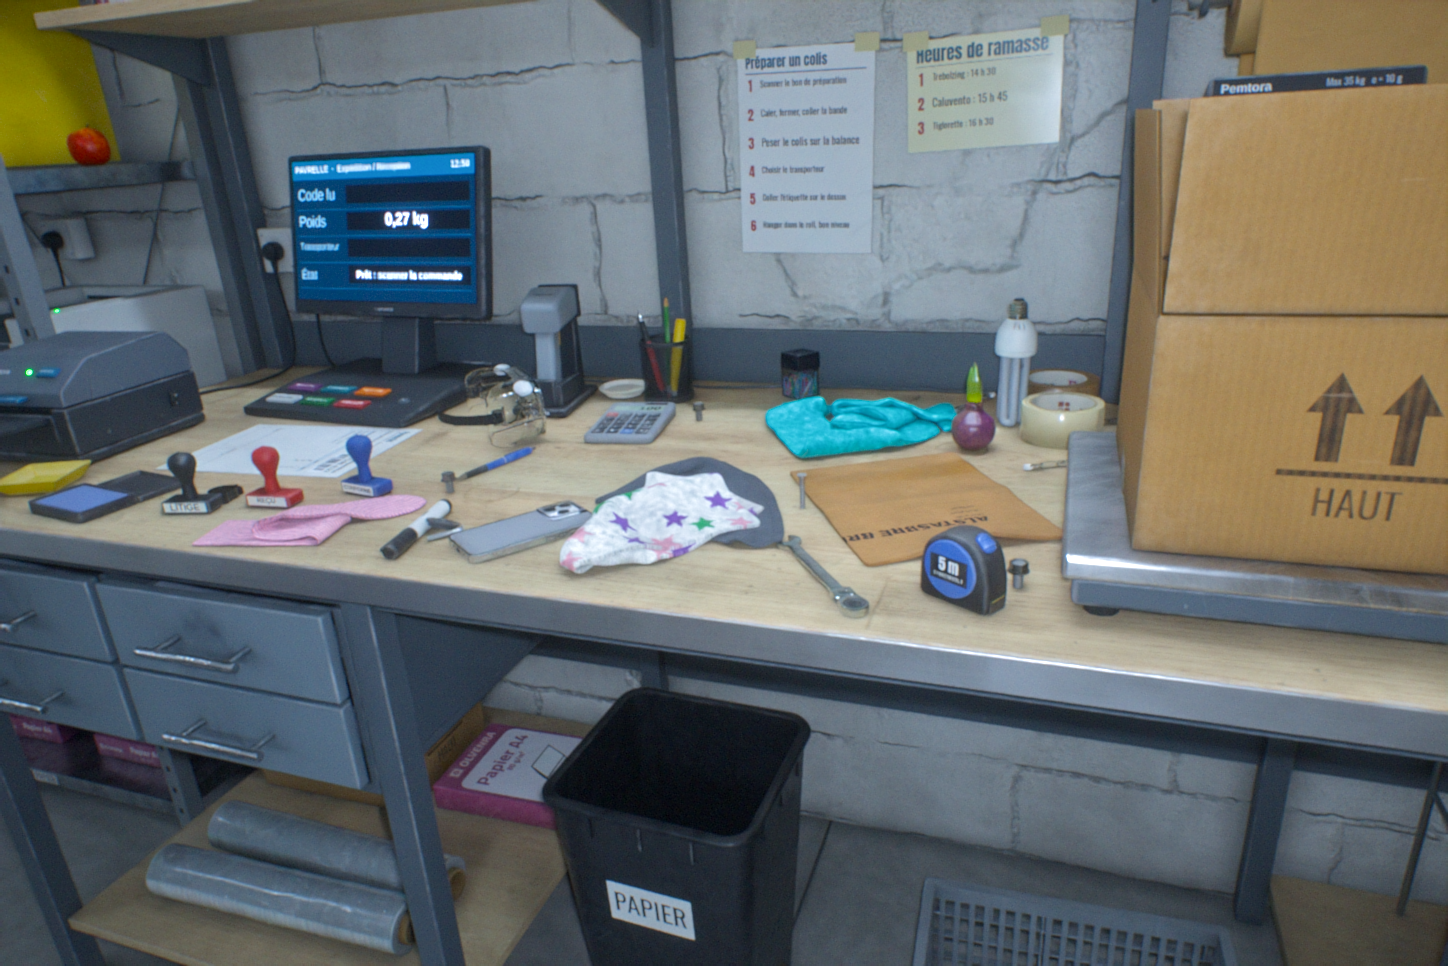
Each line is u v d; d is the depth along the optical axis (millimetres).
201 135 1770
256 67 1718
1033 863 1753
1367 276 649
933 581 836
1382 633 718
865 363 1513
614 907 1335
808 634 806
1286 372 689
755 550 961
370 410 1481
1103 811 1677
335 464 1295
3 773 1438
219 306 1952
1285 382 692
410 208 1549
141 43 1576
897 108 1377
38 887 1525
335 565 982
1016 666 751
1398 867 1531
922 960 1240
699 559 948
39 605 1214
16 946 1698
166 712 1204
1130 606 777
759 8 1392
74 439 1325
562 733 1875
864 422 1244
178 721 1202
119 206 1947
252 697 1134
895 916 1654
